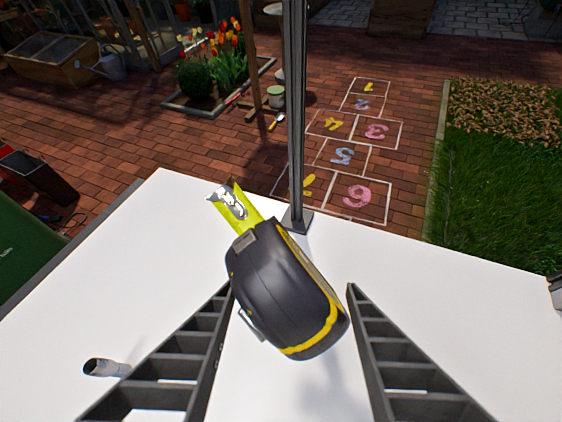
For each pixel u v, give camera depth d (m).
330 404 0.328
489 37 3.277
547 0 2.949
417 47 3.205
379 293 0.415
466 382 0.335
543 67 2.680
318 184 1.790
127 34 2.824
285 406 0.330
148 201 0.576
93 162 2.096
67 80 2.921
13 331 0.410
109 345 0.389
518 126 1.924
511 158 1.724
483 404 0.320
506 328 0.372
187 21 4.512
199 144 2.170
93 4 4.803
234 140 2.177
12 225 0.851
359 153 1.974
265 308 0.110
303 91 0.296
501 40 3.192
